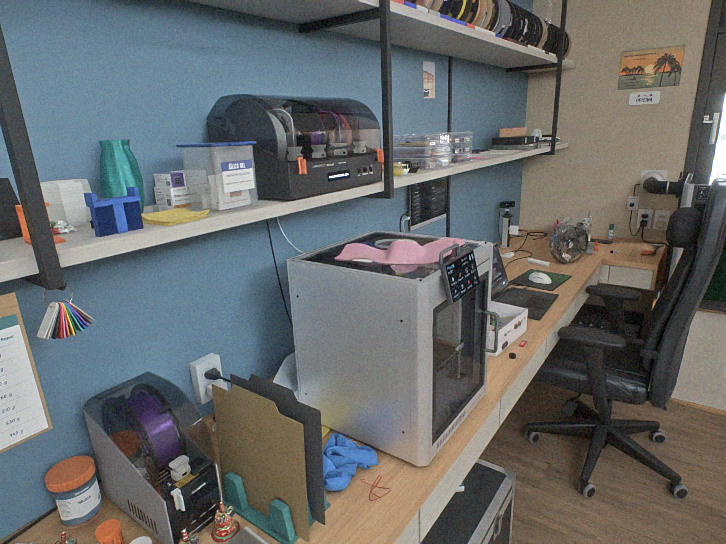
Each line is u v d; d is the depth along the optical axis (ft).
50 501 3.287
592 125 9.701
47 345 3.126
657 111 8.996
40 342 3.088
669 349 5.695
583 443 7.538
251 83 4.178
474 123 8.222
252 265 4.495
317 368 3.867
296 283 3.740
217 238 4.118
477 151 7.793
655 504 6.306
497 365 4.967
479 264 3.768
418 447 3.435
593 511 6.234
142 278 3.603
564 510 6.268
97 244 2.379
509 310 5.816
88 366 3.365
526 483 6.758
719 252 5.330
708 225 5.198
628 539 5.803
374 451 3.588
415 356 3.222
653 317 6.171
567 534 5.906
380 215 6.195
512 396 4.958
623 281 8.468
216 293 4.195
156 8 3.394
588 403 8.584
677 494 6.342
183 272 3.889
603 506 6.307
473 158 6.605
